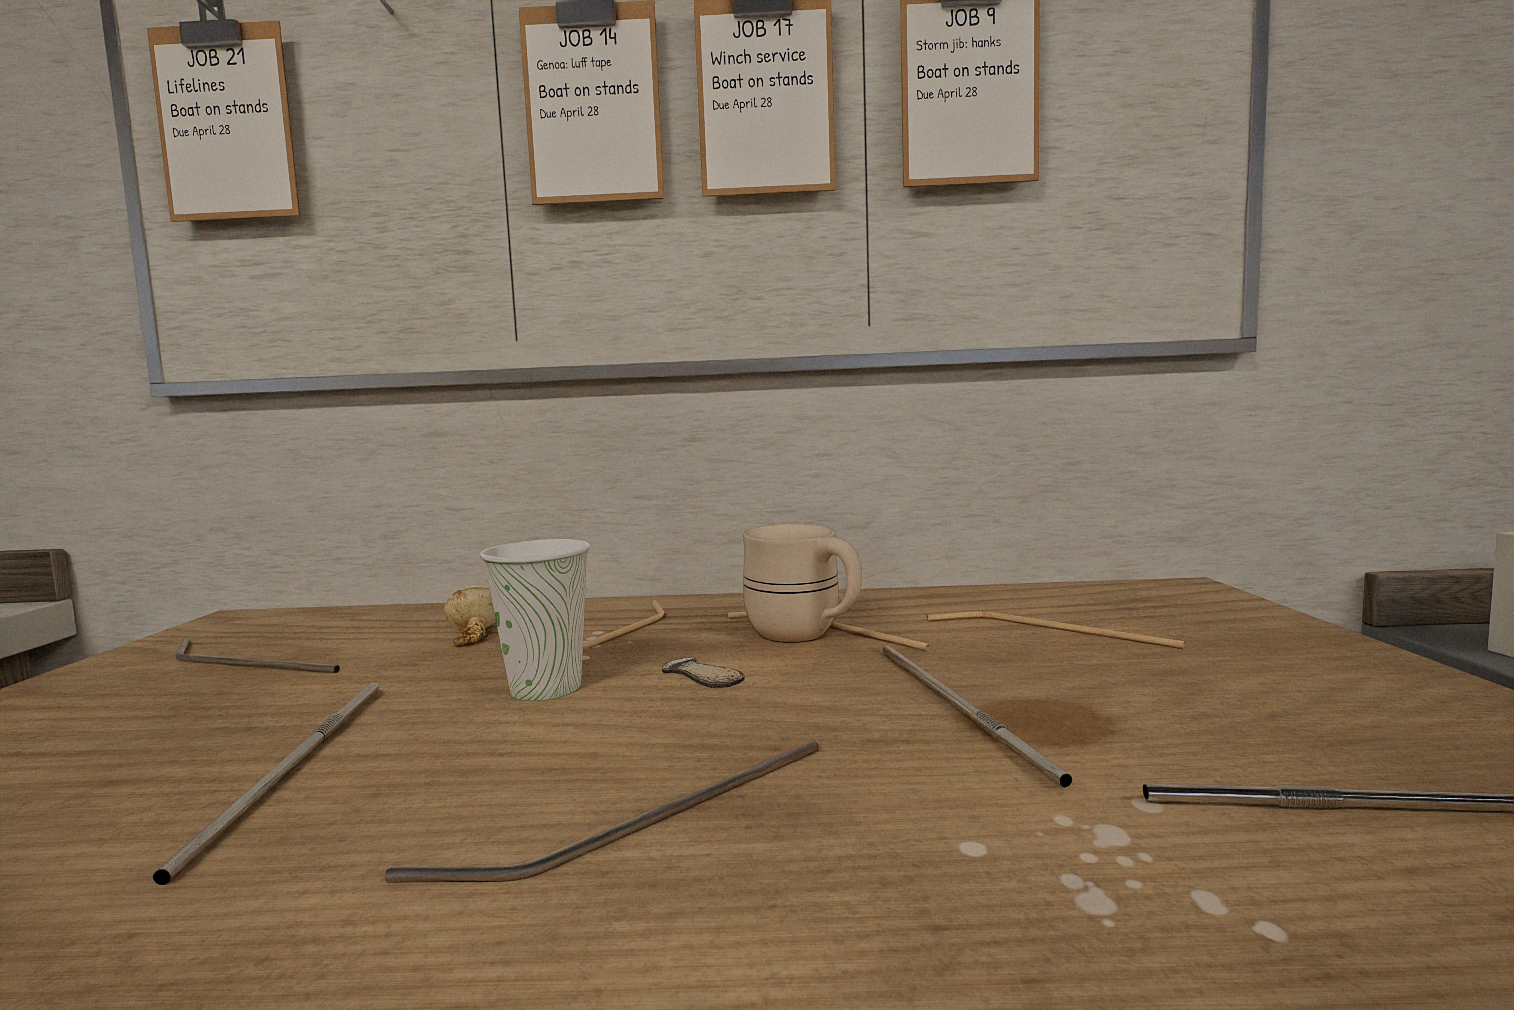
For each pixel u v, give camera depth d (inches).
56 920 12.42
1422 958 10.41
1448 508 32.67
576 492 33.43
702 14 29.59
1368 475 32.58
